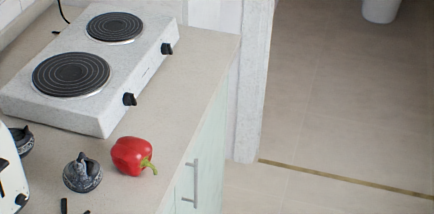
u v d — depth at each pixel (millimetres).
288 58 3127
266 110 2759
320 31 3364
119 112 1264
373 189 2355
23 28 1586
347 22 3455
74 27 1467
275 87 2910
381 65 3089
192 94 1372
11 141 994
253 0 1953
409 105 2812
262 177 2399
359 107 2791
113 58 1356
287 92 2878
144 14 1527
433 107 2802
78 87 1245
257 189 2343
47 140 1231
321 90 2897
